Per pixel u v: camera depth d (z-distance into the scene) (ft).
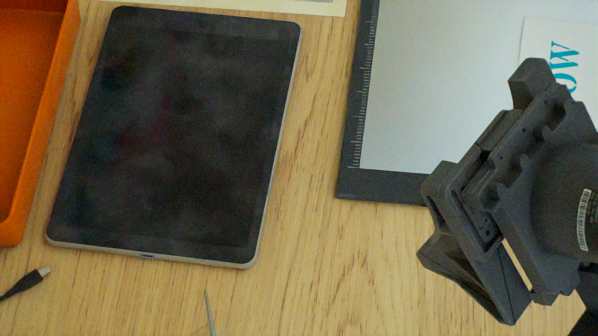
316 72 3.610
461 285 2.214
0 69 3.657
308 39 3.670
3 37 3.715
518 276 2.088
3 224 3.223
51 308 3.277
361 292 3.256
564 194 1.912
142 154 3.465
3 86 3.626
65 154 3.513
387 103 3.510
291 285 3.276
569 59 3.551
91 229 3.356
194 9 3.747
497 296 2.058
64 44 3.571
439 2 3.678
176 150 3.466
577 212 1.892
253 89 3.555
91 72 3.650
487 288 2.047
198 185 3.407
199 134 3.489
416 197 3.357
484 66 3.557
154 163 3.449
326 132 3.506
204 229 3.338
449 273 2.246
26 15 3.752
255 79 3.572
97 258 3.344
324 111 3.542
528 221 1.960
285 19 3.711
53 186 3.463
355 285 3.267
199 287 3.286
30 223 3.408
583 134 2.025
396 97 3.519
